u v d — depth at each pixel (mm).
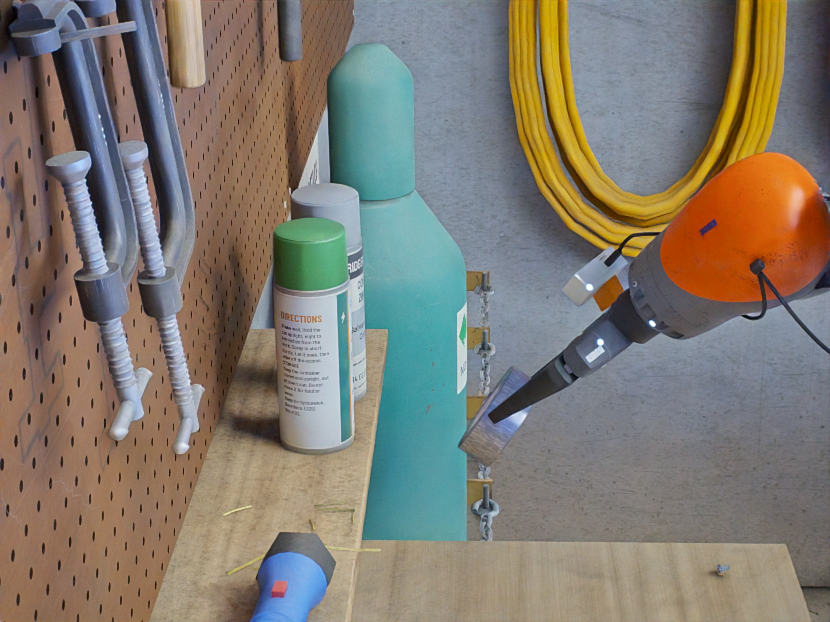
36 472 857
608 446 3352
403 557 1813
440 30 3043
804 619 1689
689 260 1496
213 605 1215
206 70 1384
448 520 2092
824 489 3370
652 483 3380
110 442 1027
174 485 1243
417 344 1967
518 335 3267
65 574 917
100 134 855
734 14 3011
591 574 1775
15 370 817
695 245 1488
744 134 2942
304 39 2154
